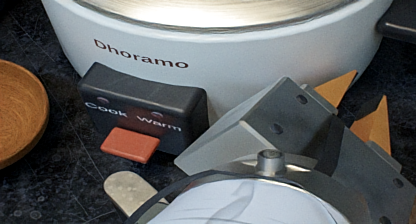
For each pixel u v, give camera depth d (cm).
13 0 62.0
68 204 49.5
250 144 27.7
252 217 21.4
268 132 28.1
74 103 54.8
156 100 42.4
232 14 37.5
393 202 30.9
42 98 50.0
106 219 48.7
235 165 25.8
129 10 38.1
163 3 38.0
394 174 33.1
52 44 58.6
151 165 51.2
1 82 52.9
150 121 44.2
